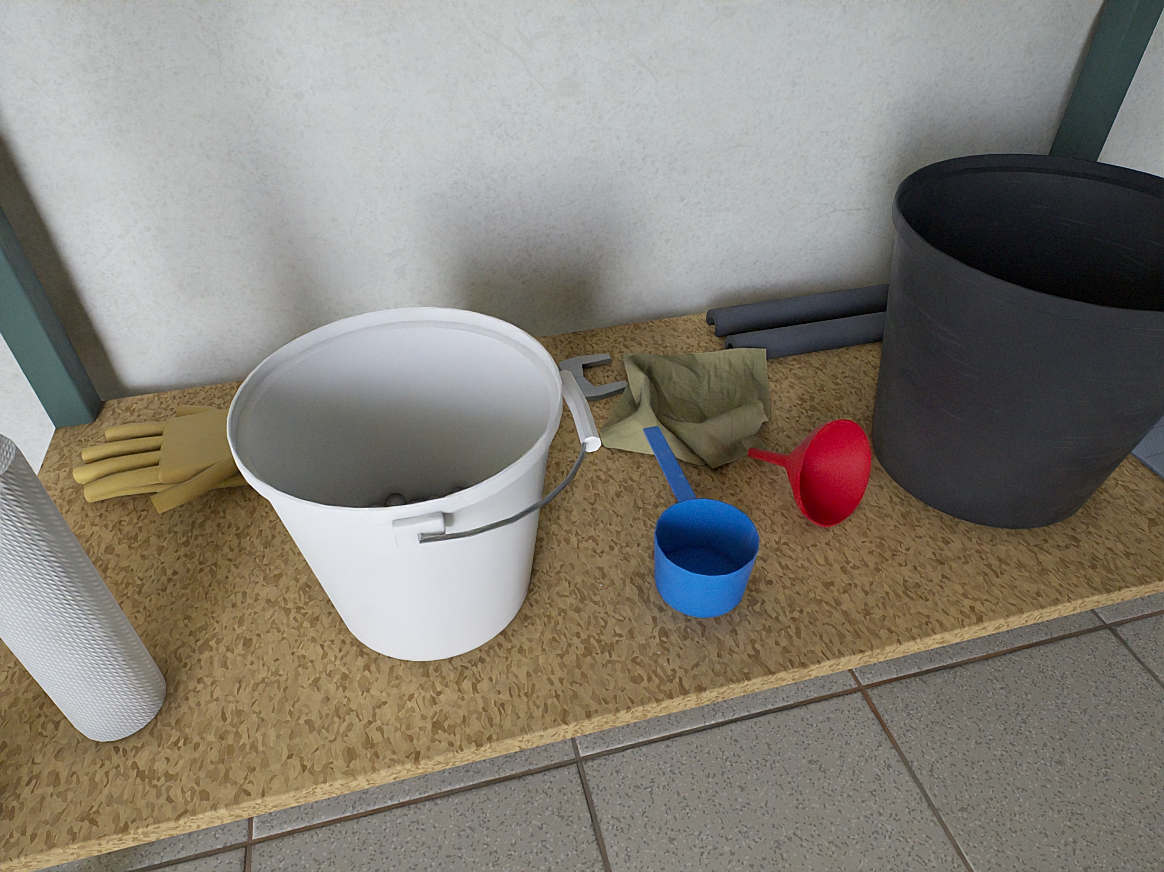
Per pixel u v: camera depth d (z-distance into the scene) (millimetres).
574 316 992
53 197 753
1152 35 945
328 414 629
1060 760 746
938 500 723
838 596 659
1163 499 744
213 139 756
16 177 734
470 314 619
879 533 713
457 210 864
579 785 730
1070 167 725
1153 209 694
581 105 825
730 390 875
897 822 703
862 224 1014
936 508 731
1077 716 780
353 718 576
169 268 824
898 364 693
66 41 677
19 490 432
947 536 710
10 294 732
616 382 877
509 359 614
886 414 740
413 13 731
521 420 630
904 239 623
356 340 619
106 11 671
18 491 432
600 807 714
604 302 990
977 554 693
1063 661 828
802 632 632
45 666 496
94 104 712
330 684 598
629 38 794
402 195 838
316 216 829
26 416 890
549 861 679
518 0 746
